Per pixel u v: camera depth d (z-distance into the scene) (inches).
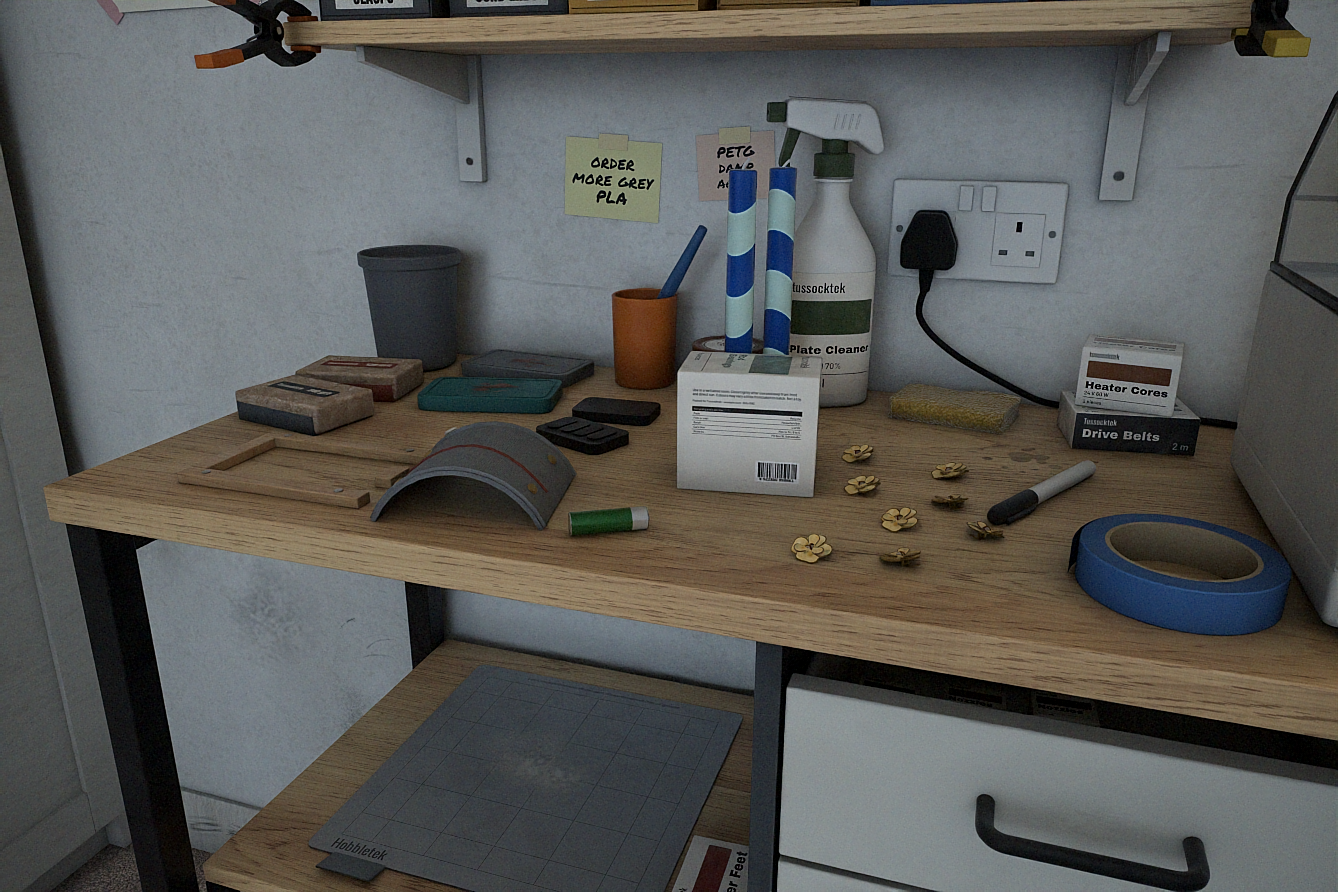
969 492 27.14
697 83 36.16
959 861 22.57
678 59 36.12
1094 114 32.38
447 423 32.88
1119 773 20.69
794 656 24.11
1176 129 31.76
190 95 43.29
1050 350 35.05
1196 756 20.26
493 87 38.72
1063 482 26.91
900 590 21.63
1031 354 35.29
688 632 43.47
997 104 33.20
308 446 30.16
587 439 30.24
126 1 42.79
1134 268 33.38
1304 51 20.10
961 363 36.18
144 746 30.08
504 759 38.06
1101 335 31.75
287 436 30.53
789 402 25.97
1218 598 19.54
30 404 48.75
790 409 26.02
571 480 27.76
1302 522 21.52
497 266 41.03
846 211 32.92
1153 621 20.16
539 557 23.16
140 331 48.33
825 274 33.08
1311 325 22.41
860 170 35.26
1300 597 21.38
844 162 32.35
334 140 41.69
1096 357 30.26
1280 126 30.84
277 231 44.00
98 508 26.92
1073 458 29.78
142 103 44.23
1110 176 32.35
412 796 36.01
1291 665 18.77
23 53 45.50
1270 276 26.30
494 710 41.14
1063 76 32.33
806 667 26.19
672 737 39.42
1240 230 32.05
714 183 37.05
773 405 26.06
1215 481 27.99
